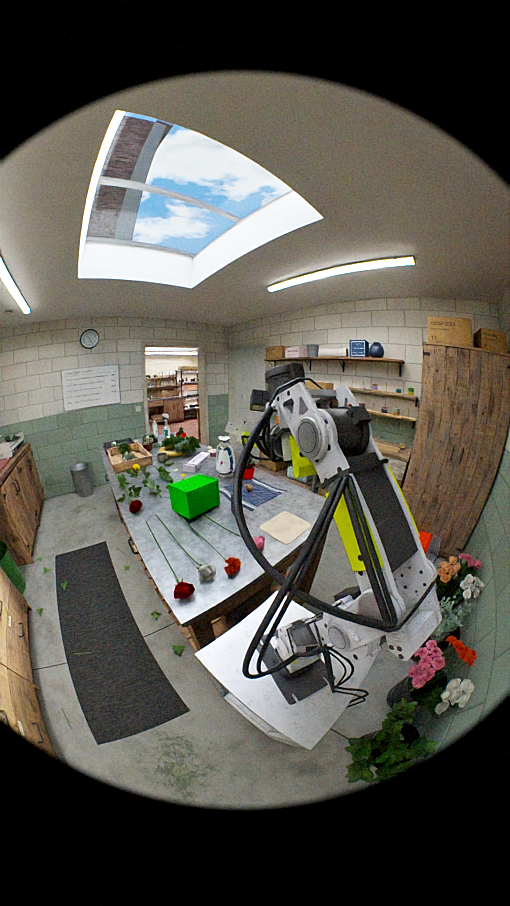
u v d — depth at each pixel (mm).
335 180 438
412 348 1657
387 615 101
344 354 2147
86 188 343
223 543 761
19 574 906
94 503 2373
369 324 1954
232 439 4493
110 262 1299
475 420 1023
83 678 480
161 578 573
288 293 2081
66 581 1137
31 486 1762
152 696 525
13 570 843
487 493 958
